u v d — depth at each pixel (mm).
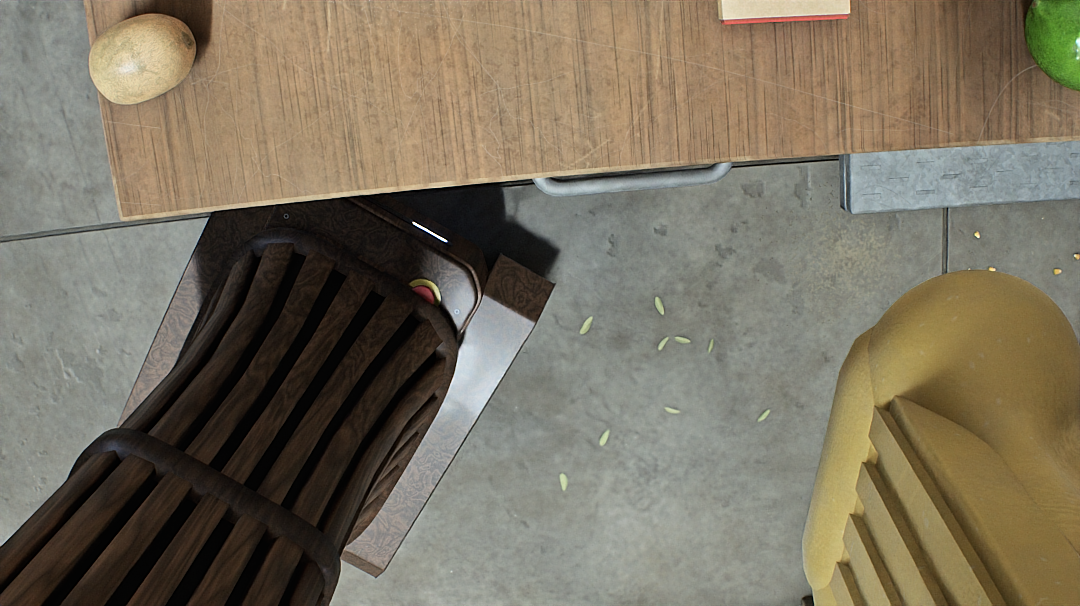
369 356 1136
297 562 796
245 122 461
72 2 1331
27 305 1475
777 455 1500
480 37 445
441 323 1218
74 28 1342
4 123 1388
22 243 1444
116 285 1459
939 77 441
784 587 1571
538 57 447
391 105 456
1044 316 67
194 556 724
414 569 1585
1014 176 1272
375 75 452
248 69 453
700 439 1496
